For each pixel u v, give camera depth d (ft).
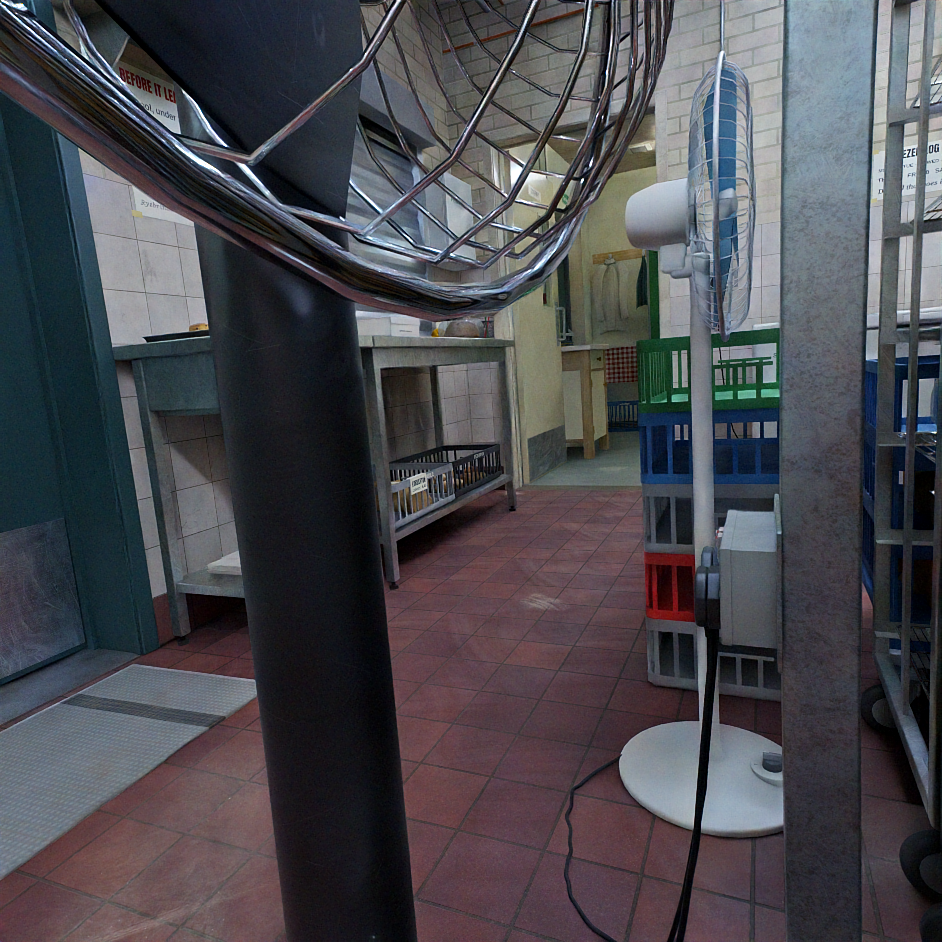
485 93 0.327
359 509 0.490
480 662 5.767
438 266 12.317
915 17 9.834
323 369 0.460
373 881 0.519
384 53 10.757
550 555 8.792
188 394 6.068
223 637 6.809
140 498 6.527
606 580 7.642
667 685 5.102
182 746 4.772
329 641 0.482
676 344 4.607
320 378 0.459
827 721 1.924
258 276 0.439
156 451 6.373
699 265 3.514
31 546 6.248
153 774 4.493
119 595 6.494
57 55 0.200
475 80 12.495
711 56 10.913
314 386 0.458
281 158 0.368
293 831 0.508
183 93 0.407
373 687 0.508
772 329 4.357
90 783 4.416
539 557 8.739
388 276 0.369
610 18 0.926
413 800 3.994
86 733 5.066
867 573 5.713
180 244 6.995
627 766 4.076
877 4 1.608
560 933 3.010
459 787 4.082
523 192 13.734
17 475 6.142
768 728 4.475
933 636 2.786
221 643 6.655
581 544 9.206
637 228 3.527
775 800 3.670
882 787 3.831
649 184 21.909
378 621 0.513
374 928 0.524
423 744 4.576
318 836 0.502
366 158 10.059
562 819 3.735
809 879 2.024
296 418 0.455
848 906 1.993
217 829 3.886
